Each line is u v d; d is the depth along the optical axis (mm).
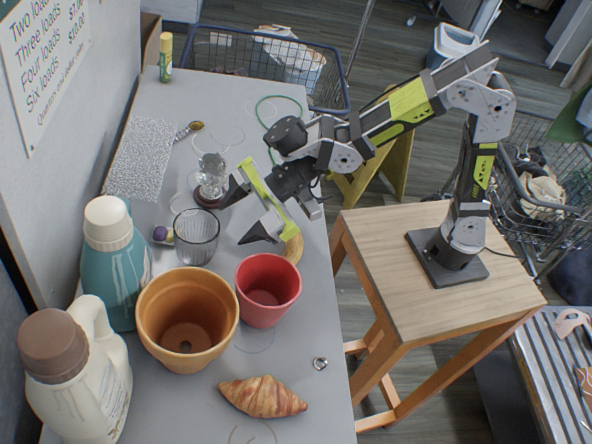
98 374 440
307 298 806
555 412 1270
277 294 778
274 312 680
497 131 656
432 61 3328
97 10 730
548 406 1279
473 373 1802
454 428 1624
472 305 863
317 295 815
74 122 688
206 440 609
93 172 842
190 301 682
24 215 523
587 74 1419
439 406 1673
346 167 724
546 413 1263
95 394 435
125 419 591
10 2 404
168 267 784
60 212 663
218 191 893
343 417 674
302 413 665
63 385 396
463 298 870
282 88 1251
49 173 598
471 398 1723
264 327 741
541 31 5200
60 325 383
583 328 1519
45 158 577
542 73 4218
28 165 520
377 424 1439
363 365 926
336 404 686
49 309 390
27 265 554
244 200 932
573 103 1423
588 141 1560
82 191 777
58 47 560
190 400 641
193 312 697
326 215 2222
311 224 928
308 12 3854
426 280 880
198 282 661
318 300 808
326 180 2396
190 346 697
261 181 757
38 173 557
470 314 847
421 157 2737
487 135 663
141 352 672
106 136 918
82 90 709
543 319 1507
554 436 1217
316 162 714
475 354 1085
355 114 721
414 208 1016
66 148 662
